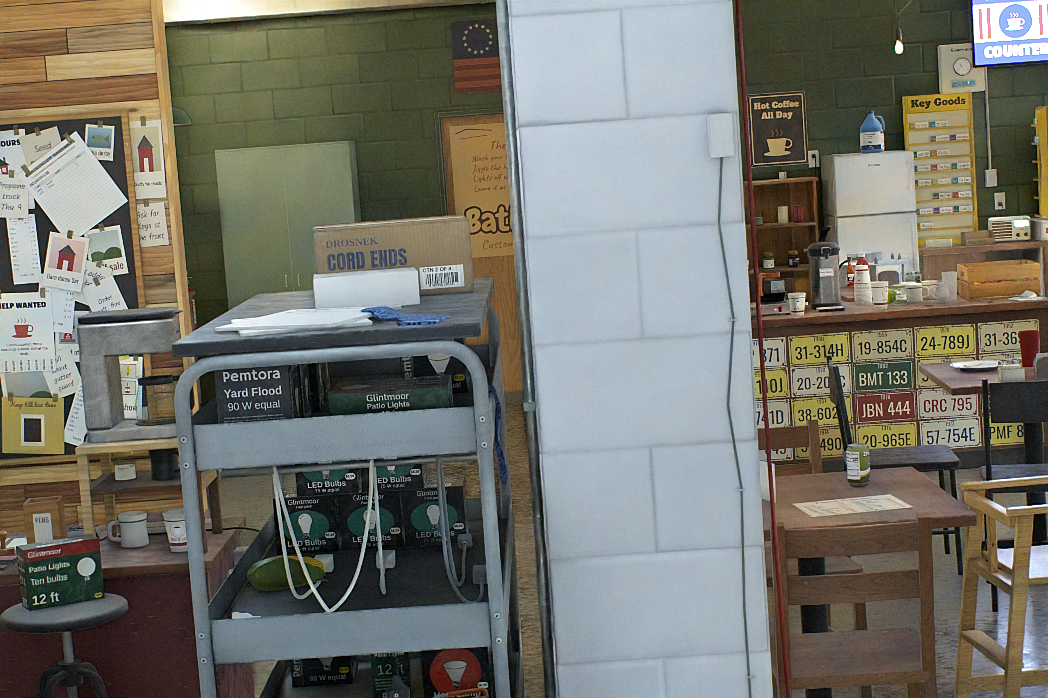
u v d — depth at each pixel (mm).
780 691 4858
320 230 3788
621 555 3747
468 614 3270
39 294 6996
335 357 3204
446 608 3269
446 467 11084
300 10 13224
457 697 3833
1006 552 5731
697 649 3761
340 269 3799
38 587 5112
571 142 3659
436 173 13734
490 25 13593
